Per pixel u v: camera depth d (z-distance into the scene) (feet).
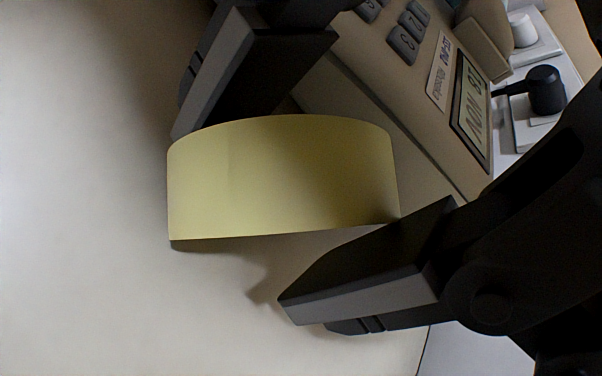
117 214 0.230
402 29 0.334
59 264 0.189
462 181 0.335
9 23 0.166
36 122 0.189
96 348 0.194
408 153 0.340
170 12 0.289
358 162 0.169
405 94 0.303
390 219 0.182
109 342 0.203
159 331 0.235
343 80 0.309
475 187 0.337
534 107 0.700
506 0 0.612
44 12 0.191
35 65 0.188
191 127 0.180
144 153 0.255
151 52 0.270
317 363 0.353
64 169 0.203
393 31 0.323
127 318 0.218
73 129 0.211
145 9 0.268
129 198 0.239
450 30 0.490
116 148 0.237
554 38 0.856
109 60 0.239
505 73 0.503
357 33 0.289
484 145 0.364
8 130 0.170
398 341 0.487
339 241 0.418
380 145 0.188
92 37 0.227
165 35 0.283
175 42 0.290
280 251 0.345
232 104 0.172
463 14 0.482
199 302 0.267
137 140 0.252
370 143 0.179
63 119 0.206
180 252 0.264
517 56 0.951
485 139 0.374
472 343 0.488
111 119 0.236
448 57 0.415
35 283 0.172
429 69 0.355
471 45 0.490
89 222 0.212
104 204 0.223
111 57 0.240
